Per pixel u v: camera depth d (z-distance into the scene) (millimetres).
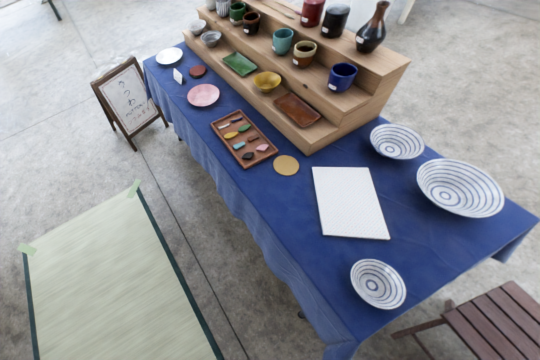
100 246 1670
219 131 1113
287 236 818
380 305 640
